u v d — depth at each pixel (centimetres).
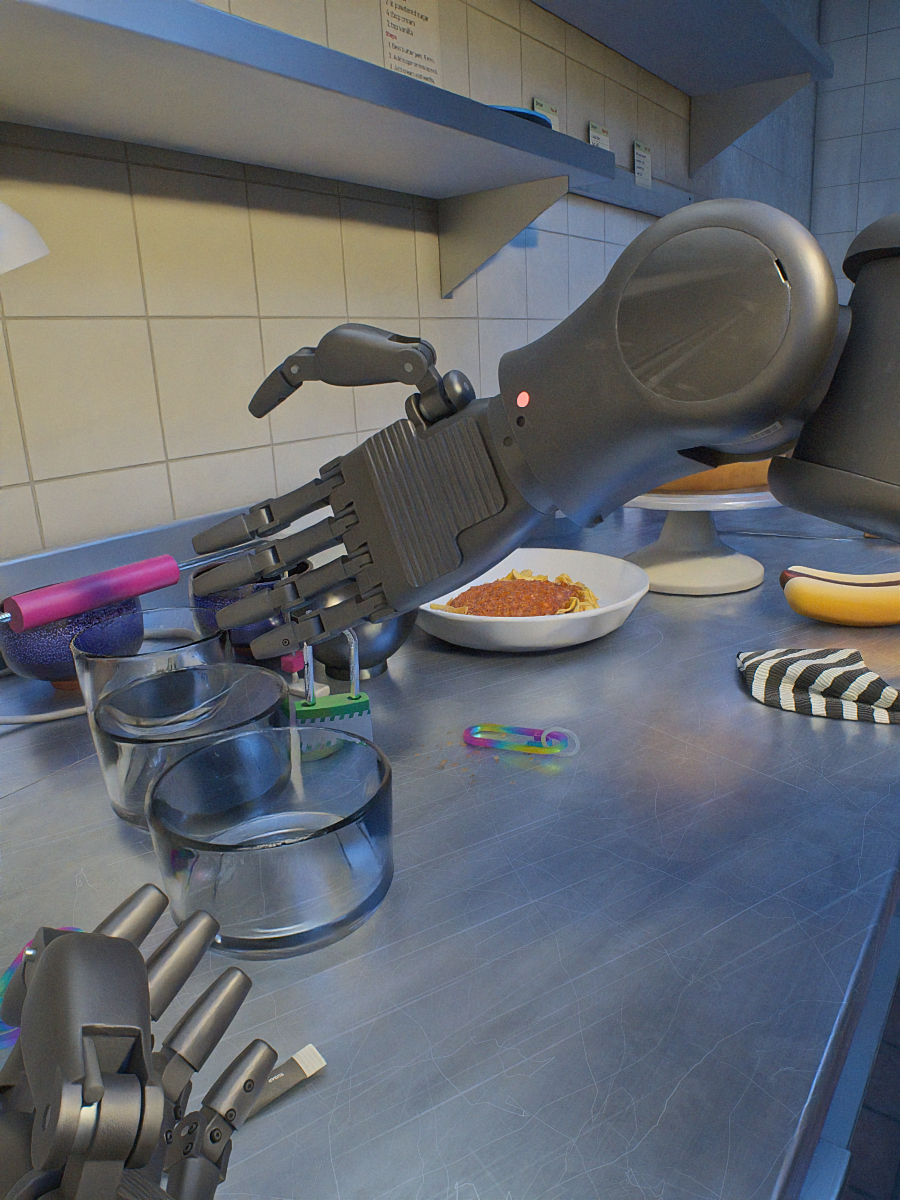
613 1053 30.5
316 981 35.0
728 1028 31.4
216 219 88.4
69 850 45.4
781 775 49.8
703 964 34.8
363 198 105.8
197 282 87.7
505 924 38.0
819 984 33.3
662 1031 31.4
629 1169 26.0
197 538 39.6
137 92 64.4
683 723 57.4
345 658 65.4
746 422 24.8
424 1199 25.4
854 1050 116.0
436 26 112.2
